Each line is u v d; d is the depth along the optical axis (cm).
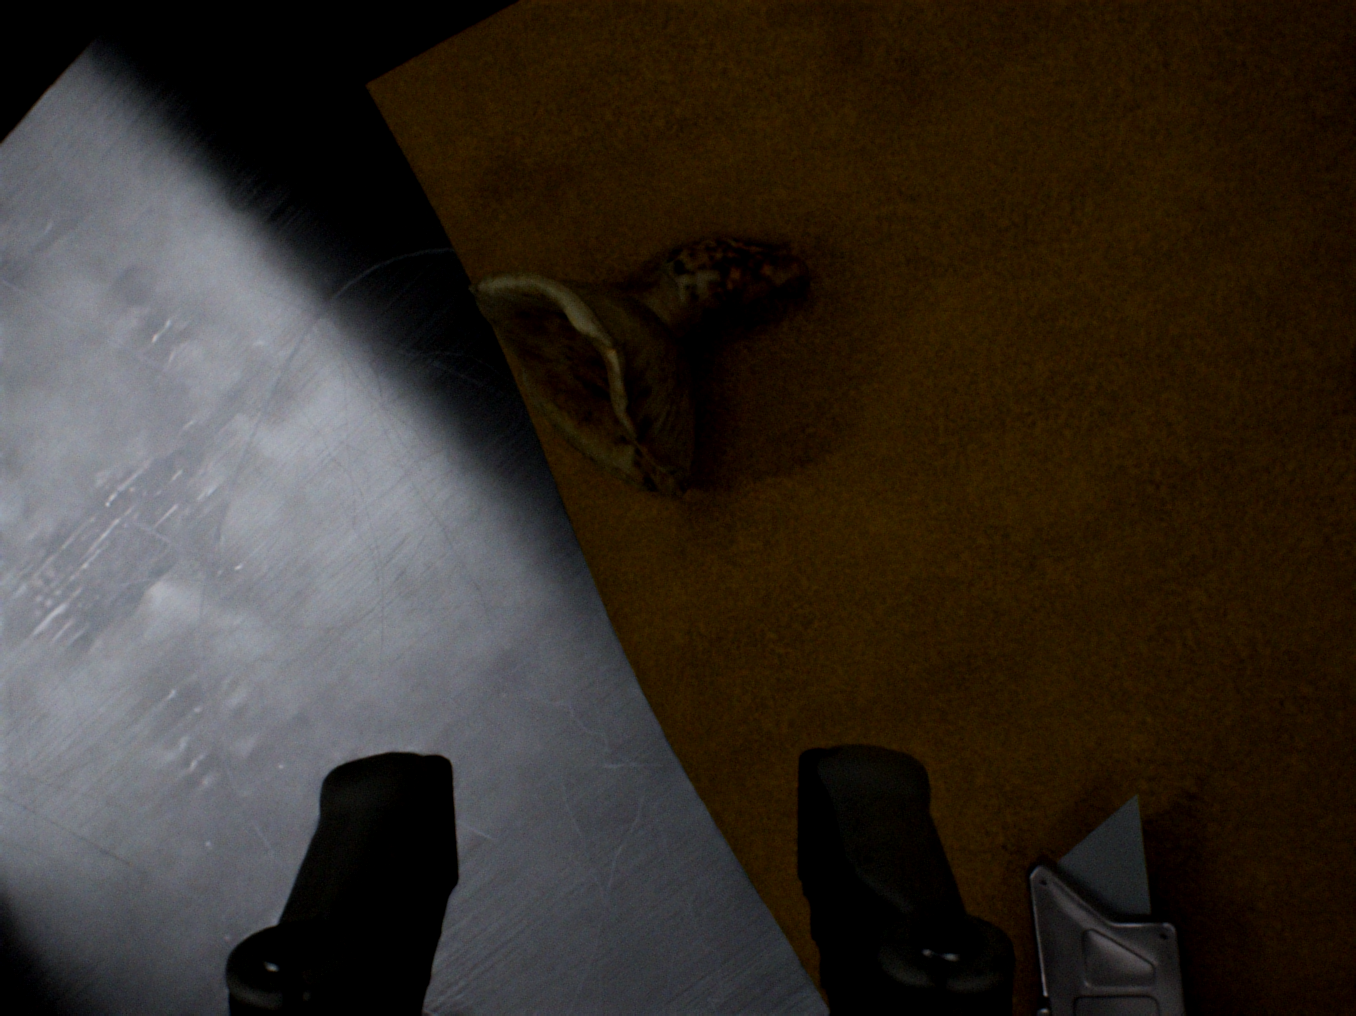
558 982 43.8
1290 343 36.4
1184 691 37.9
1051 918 37.7
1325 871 37.3
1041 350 38.0
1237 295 36.6
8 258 46.6
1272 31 35.8
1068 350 37.8
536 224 41.4
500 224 41.7
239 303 44.5
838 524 39.9
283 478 44.6
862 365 39.3
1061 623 38.6
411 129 42.2
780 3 38.9
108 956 48.2
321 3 42.7
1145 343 37.3
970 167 38.1
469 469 42.9
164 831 47.1
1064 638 38.6
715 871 42.0
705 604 41.2
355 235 43.2
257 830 46.1
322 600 44.7
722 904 42.1
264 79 43.5
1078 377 37.8
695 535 41.0
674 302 38.6
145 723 46.9
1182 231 36.8
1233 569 37.3
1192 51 36.3
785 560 40.4
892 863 17.5
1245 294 36.5
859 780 19.0
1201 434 37.1
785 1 38.9
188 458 45.5
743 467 40.5
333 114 43.0
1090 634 38.4
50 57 146.8
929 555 39.3
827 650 40.3
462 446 42.9
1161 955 37.1
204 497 45.5
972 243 38.2
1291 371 36.4
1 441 47.3
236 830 46.4
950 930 16.3
